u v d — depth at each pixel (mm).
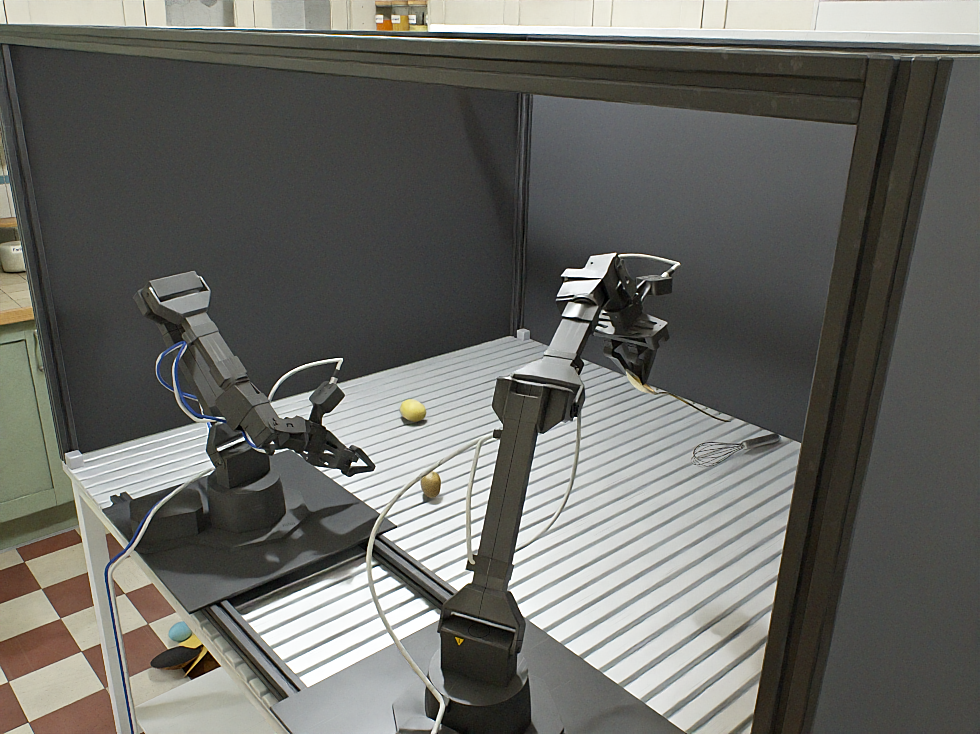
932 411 455
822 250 1784
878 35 1292
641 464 1817
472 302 2425
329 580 1415
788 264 1850
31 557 3030
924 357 424
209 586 1334
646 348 1349
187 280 1465
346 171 2031
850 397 415
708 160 1941
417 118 2120
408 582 1403
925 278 395
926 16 1779
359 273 2141
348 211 2067
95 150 1653
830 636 455
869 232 397
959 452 506
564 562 1476
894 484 449
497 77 549
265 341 2022
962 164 385
